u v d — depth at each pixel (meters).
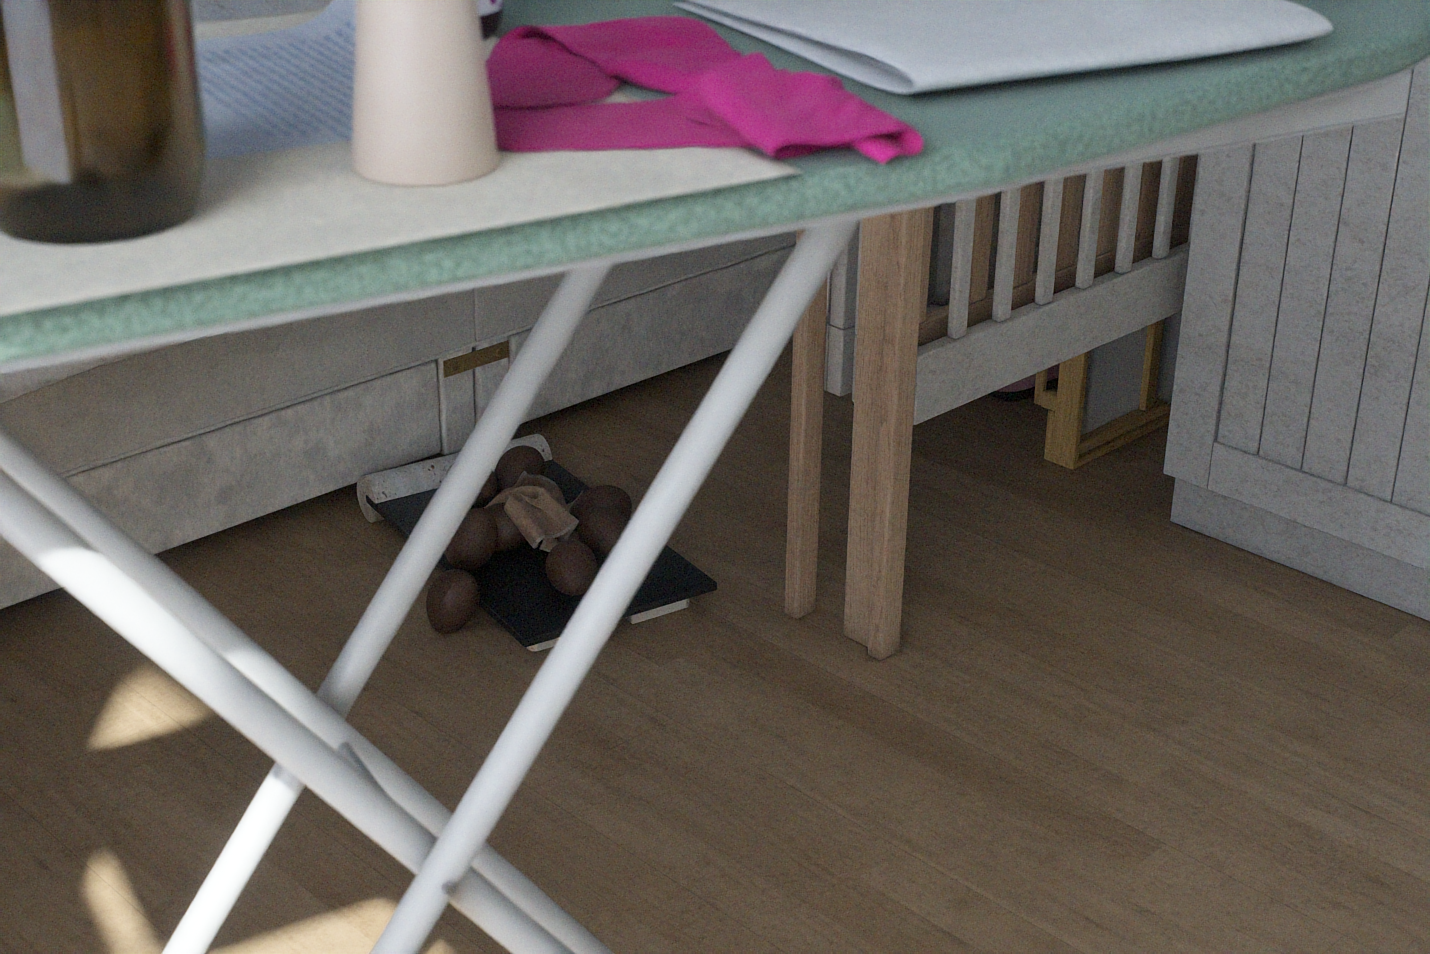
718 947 1.779
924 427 2.822
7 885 1.849
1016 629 2.303
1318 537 2.402
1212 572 2.435
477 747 2.067
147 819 1.946
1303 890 1.863
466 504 1.143
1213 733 2.106
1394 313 2.210
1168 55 1.000
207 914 1.159
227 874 1.157
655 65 0.959
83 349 0.725
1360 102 1.128
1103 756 2.064
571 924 1.280
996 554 2.472
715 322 2.956
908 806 1.979
